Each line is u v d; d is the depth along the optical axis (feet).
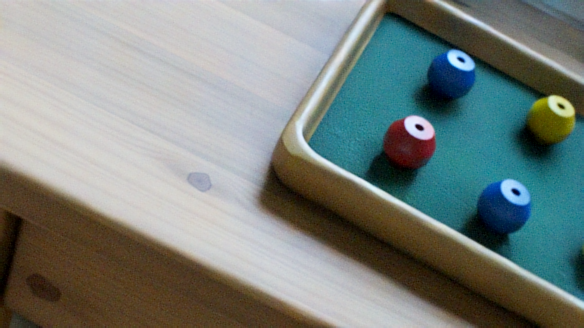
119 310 1.313
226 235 1.097
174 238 1.069
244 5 1.396
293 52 1.361
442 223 1.193
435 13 1.455
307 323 1.065
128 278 1.265
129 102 1.186
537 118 1.341
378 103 1.308
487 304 1.162
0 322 1.496
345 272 1.120
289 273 1.091
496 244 1.201
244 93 1.269
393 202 1.127
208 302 1.091
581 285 1.203
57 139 1.107
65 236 1.094
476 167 1.288
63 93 1.159
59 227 1.088
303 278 1.093
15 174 1.060
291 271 1.094
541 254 1.217
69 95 1.160
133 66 1.232
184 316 1.279
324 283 1.098
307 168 1.133
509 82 1.448
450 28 1.461
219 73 1.278
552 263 1.212
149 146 1.148
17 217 1.276
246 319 1.089
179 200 1.108
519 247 1.211
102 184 1.085
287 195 1.171
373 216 1.139
